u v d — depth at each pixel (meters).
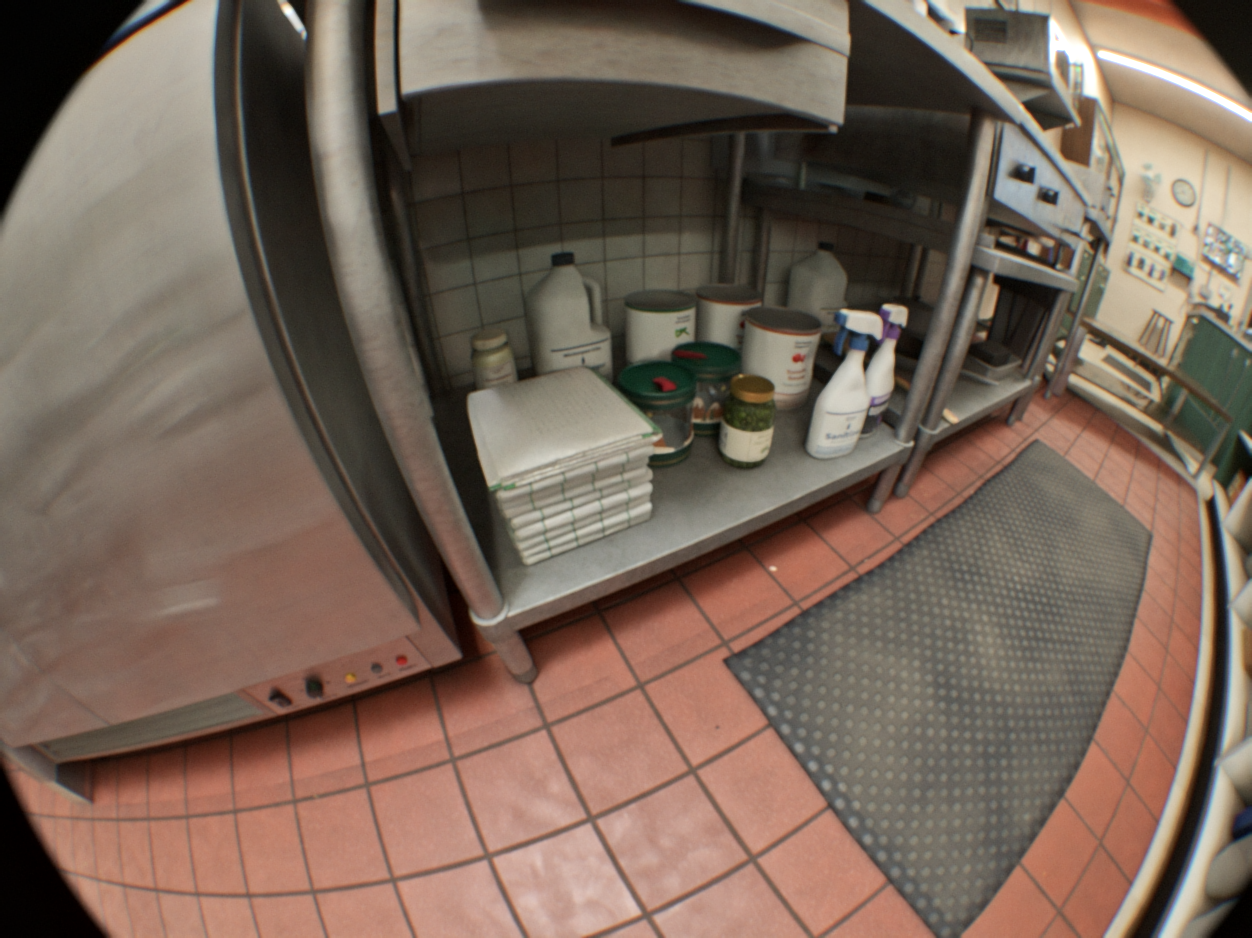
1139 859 0.201
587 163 0.781
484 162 0.678
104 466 0.125
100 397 0.106
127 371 0.117
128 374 0.118
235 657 0.271
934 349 0.634
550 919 0.342
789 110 0.248
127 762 0.269
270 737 0.458
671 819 0.462
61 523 0.101
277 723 0.481
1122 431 1.357
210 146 0.086
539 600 0.506
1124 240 2.274
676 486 0.671
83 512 0.118
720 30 0.182
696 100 0.286
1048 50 0.472
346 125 0.146
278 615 0.281
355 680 0.431
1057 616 0.646
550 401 0.562
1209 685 0.377
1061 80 0.567
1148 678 0.475
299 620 0.297
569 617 0.712
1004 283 1.195
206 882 0.200
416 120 0.256
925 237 0.617
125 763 0.264
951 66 0.247
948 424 0.849
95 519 0.128
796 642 0.666
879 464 0.749
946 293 0.567
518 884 0.376
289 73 0.147
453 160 0.643
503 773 0.499
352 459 0.322
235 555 0.231
